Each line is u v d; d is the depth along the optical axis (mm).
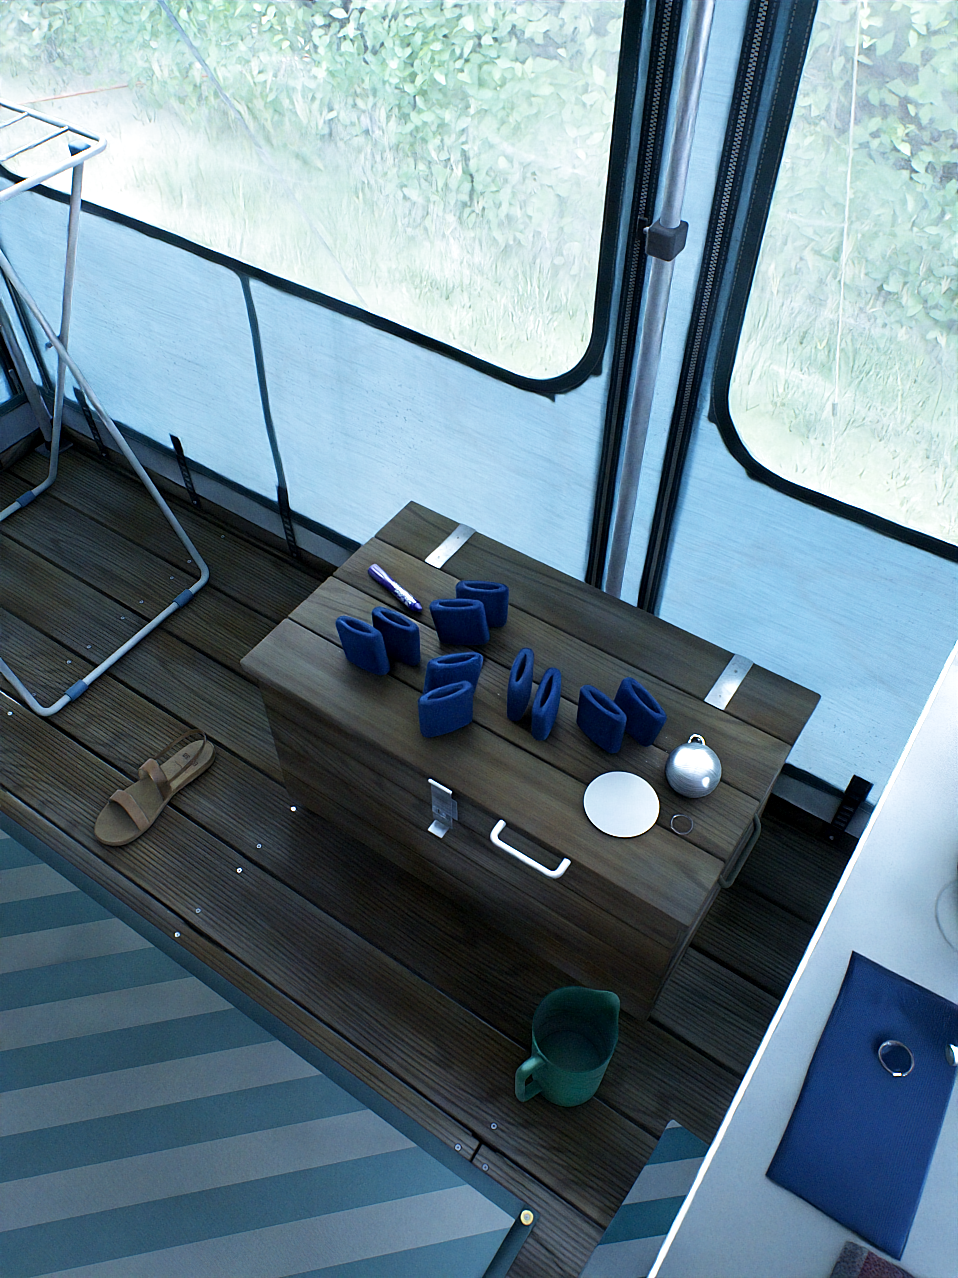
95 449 2474
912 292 3307
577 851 1307
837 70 2971
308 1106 1518
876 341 3413
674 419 1380
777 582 1476
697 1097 1530
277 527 2203
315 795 1727
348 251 4007
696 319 1260
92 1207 1431
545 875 1295
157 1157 1473
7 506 2370
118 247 1887
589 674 1493
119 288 1959
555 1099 1500
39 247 2022
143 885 1753
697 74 1030
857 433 3237
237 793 1871
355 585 1609
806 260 3453
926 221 3110
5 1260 1390
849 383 3477
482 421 1615
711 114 1088
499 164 3637
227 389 1981
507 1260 1390
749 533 1445
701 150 1119
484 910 1624
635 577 1632
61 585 2209
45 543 2292
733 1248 779
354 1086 1536
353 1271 1382
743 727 1433
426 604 1582
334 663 1506
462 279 3863
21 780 1889
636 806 1342
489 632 1546
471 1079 1547
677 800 1356
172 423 2168
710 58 1050
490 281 3880
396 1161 1470
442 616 1478
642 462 1465
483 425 1619
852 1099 845
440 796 1400
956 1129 834
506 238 4045
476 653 1416
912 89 2902
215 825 1828
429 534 1683
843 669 1517
